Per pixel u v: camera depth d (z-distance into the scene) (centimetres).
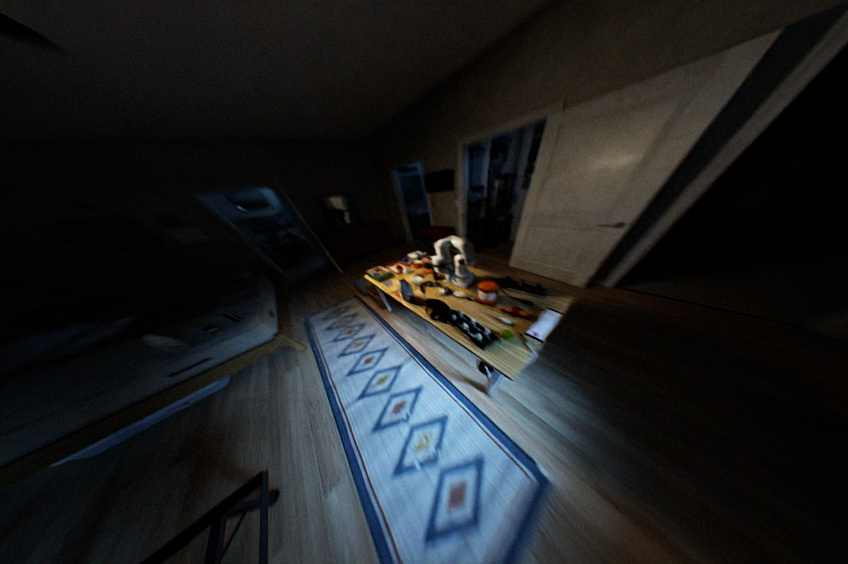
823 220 161.9
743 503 64.3
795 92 78.4
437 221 309.4
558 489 73.0
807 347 105.5
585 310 157.0
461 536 66.6
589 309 157.4
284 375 143.4
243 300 172.6
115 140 178.6
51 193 172.4
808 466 69.1
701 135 92.0
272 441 103.6
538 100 135.8
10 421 87.8
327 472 88.3
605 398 98.1
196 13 82.3
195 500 86.3
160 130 174.2
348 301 230.5
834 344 104.8
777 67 78.2
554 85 125.8
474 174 267.3
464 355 135.1
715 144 98.1
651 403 93.2
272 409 120.3
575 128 126.1
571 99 124.2
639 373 106.5
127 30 84.4
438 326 89.0
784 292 142.6
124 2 74.1
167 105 140.5
